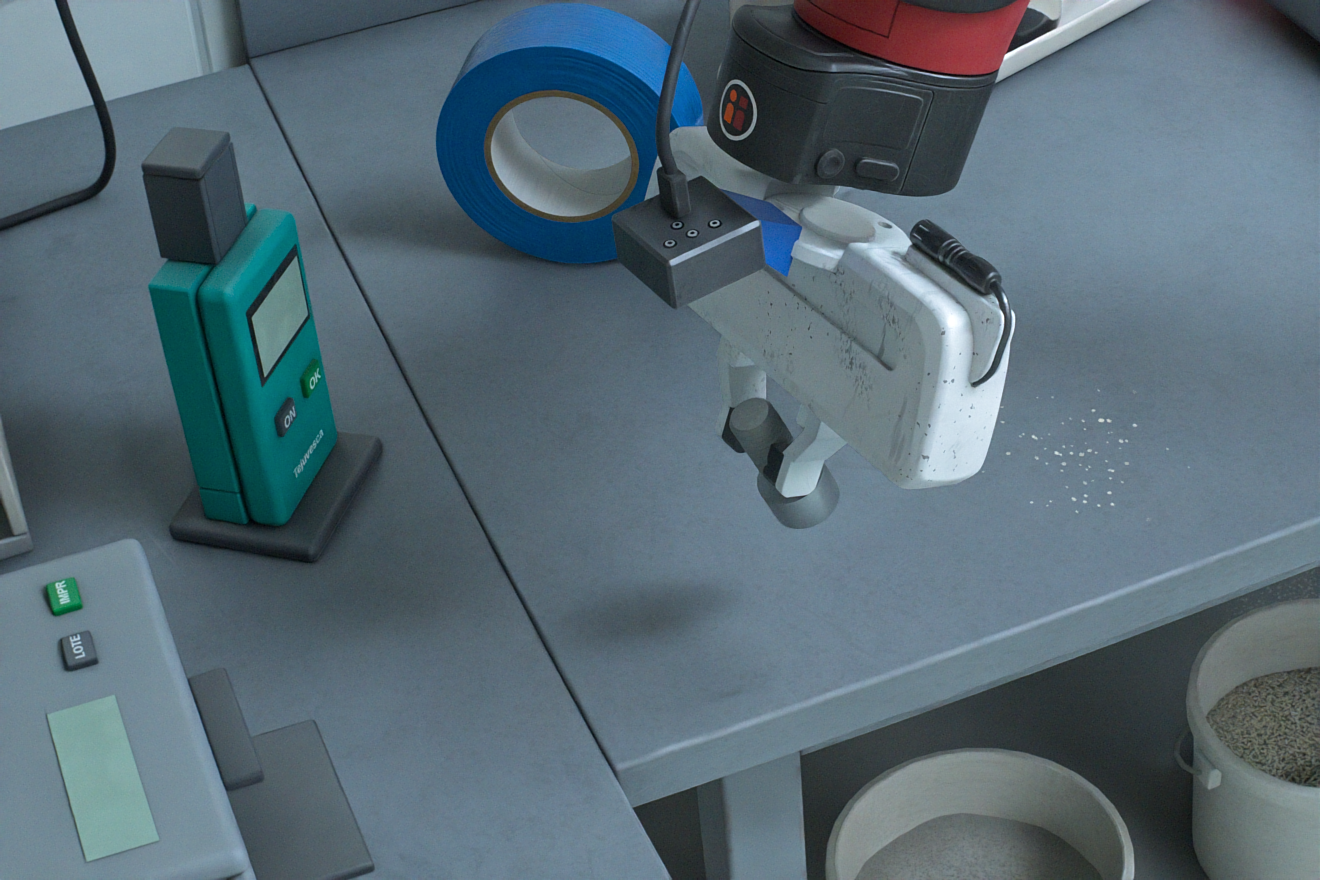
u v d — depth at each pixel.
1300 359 1.160
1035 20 1.398
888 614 1.012
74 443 1.118
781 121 0.828
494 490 1.086
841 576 1.033
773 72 0.825
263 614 1.015
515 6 1.488
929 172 0.859
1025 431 1.117
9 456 1.093
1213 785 1.606
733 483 1.088
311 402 1.061
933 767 1.591
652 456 1.106
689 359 1.169
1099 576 1.030
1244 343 1.172
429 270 1.239
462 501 1.080
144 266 1.248
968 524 1.061
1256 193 1.288
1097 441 1.109
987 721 1.846
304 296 1.038
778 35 0.829
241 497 1.042
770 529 1.061
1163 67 1.406
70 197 1.298
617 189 1.226
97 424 1.130
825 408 0.883
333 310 1.210
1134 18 1.459
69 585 0.808
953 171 0.871
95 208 1.299
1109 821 1.540
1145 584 1.026
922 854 1.593
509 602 1.021
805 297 0.895
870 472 1.093
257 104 1.392
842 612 1.014
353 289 1.225
